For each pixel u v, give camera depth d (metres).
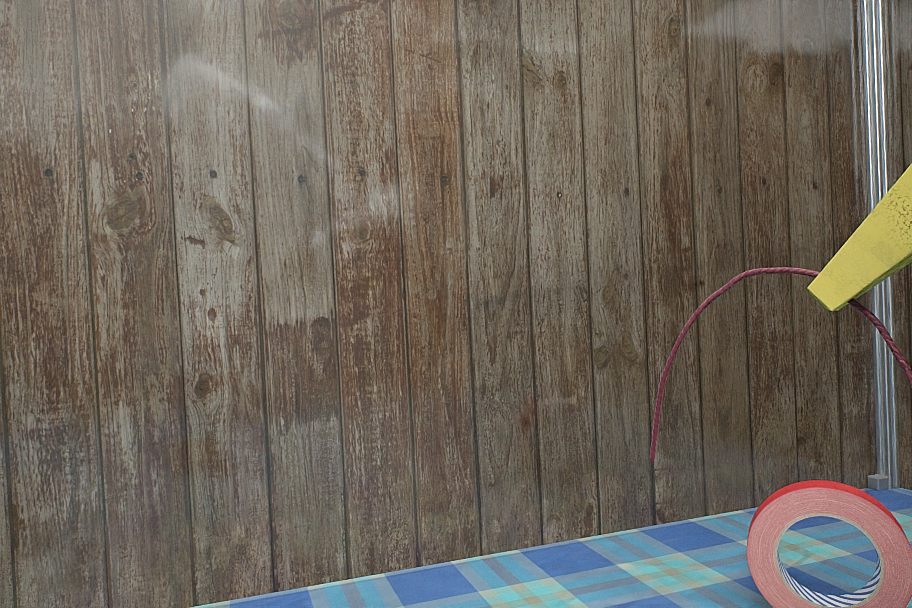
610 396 0.844
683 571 0.721
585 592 0.683
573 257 0.827
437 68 0.771
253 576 0.711
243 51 0.705
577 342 0.829
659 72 0.864
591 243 0.835
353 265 0.742
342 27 0.737
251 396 0.709
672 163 0.871
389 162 0.754
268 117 0.713
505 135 0.798
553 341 0.819
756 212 0.913
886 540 0.557
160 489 0.682
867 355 0.976
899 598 0.555
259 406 0.712
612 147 0.843
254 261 0.710
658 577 0.710
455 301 0.780
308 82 0.726
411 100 0.762
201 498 0.694
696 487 0.885
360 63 0.744
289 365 0.721
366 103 0.746
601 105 0.838
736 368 0.904
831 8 0.952
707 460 0.890
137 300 0.675
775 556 0.594
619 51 0.846
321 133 0.731
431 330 0.771
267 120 0.713
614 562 0.754
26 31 0.644
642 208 0.857
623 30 0.847
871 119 0.967
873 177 0.969
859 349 0.971
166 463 0.684
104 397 0.666
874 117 0.958
